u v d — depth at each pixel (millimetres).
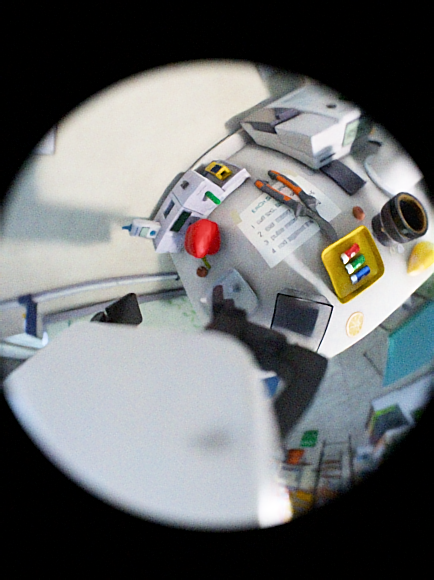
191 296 351
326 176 78
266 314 228
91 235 209
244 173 168
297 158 88
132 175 145
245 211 216
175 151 136
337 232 116
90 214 147
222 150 160
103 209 174
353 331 113
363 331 97
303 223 155
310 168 90
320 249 147
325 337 157
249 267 236
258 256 221
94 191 97
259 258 221
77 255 206
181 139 100
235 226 238
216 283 270
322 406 568
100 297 500
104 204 162
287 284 197
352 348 484
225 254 264
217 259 279
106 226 235
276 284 209
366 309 94
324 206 115
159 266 637
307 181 114
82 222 140
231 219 240
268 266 213
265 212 193
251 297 240
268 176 160
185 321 938
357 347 446
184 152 151
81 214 116
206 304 308
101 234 243
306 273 172
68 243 136
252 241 222
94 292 431
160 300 875
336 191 81
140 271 574
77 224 127
